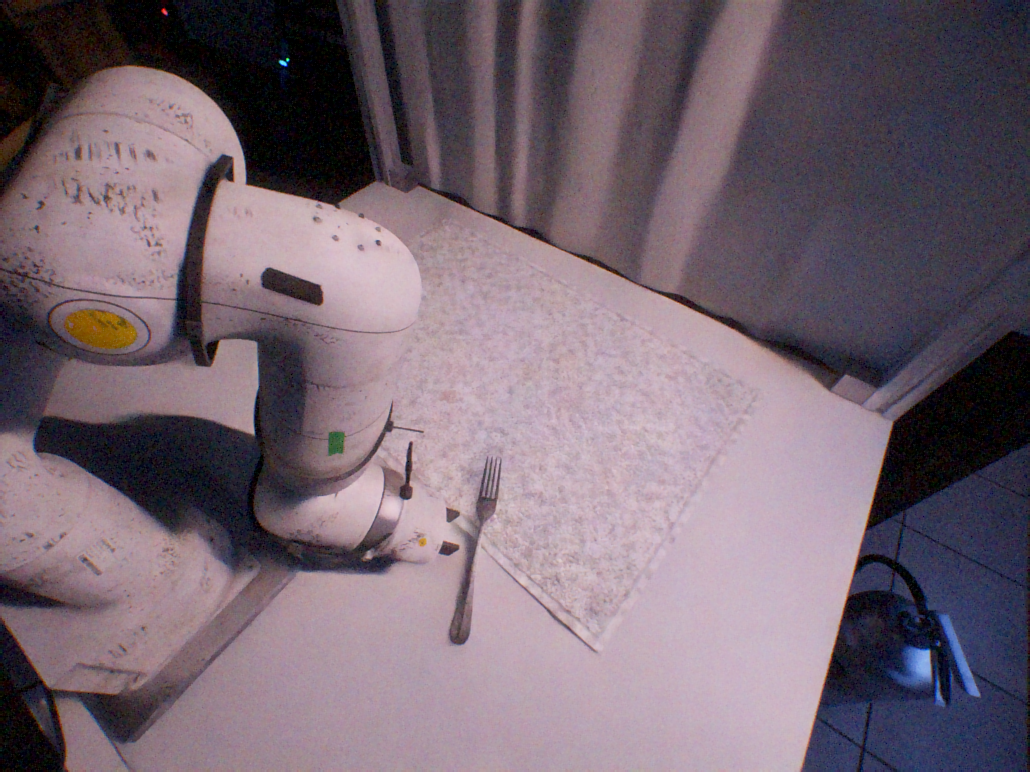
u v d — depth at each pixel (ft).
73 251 0.510
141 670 1.284
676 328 2.245
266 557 1.527
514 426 1.881
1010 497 4.651
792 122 1.618
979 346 1.577
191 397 1.955
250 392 1.976
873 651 2.673
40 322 0.542
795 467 1.808
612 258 2.465
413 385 1.996
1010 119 1.321
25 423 0.927
